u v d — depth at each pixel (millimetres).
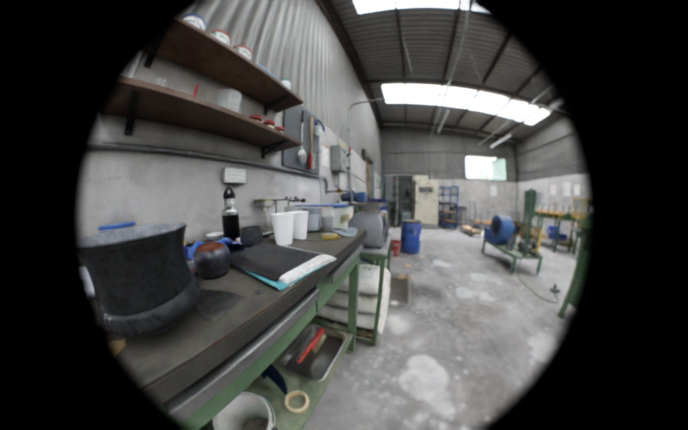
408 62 2550
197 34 235
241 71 501
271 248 444
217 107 403
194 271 282
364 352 868
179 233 141
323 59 1594
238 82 571
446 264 2163
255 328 187
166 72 296
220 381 114
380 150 6393
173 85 346
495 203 4869
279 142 809
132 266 81
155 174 380
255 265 322
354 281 811
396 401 496
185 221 510
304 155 1181
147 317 83
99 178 192
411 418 385
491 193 4903
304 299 311
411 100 4100
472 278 1616
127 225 248
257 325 191
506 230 1749
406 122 5483
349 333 859
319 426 393
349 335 842
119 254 70
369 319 1009
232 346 148
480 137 4768
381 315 917
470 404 345
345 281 1042
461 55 1789
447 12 999
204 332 137
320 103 1613
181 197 489
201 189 570
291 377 544
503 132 3799
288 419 337
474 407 320
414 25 1511
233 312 186
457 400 398
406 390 549
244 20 546
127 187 288
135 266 84
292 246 537
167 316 102
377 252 847
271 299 231
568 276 854
